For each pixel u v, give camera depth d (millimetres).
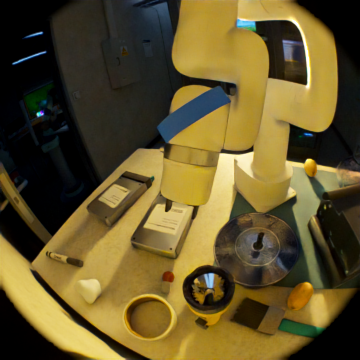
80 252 389
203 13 152
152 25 2233
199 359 181
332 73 162
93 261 367
